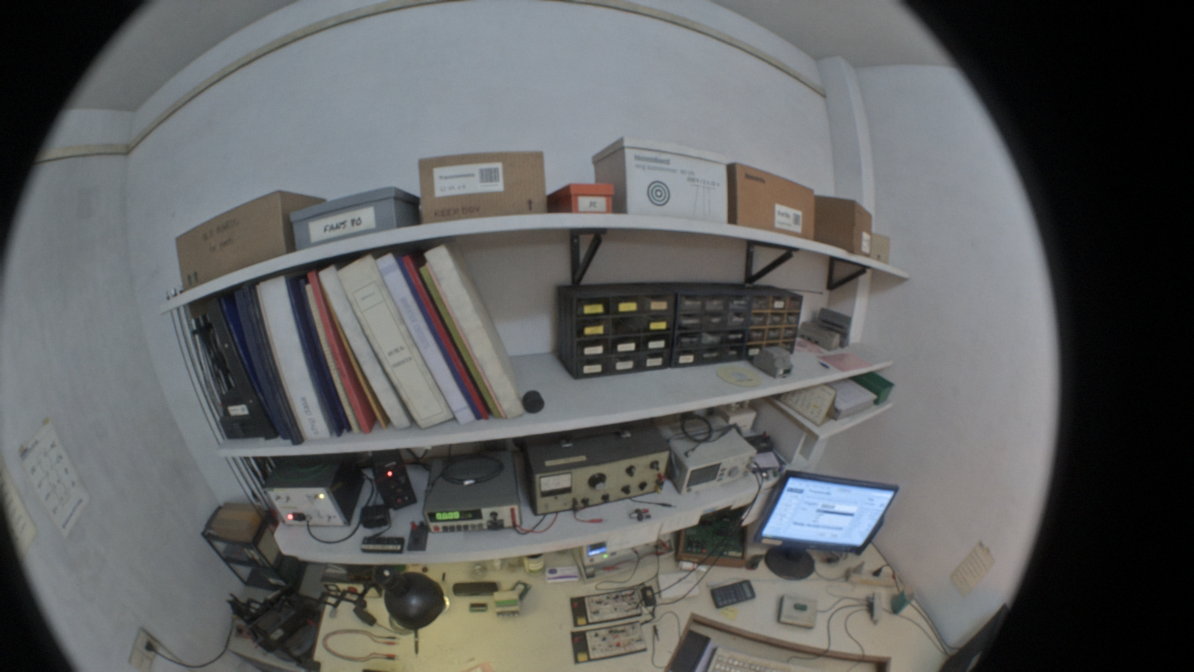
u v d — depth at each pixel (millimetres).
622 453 724
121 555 355
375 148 615
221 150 496
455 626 826
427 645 757
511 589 955
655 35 524
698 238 810
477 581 987
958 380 389
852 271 791
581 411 609
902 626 335
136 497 517
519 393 662
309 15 361
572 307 673
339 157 606
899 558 563
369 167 633
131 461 531
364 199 429
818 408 710
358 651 703
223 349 459
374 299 473
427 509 676
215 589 773
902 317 644
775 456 828
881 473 765
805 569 767
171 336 681
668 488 796
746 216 475
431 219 483
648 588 881
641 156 426
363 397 575
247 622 476
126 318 540
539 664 705
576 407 624
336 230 446
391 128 599
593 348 704
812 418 723
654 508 741
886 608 449
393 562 699
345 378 524
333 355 503
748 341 769
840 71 405
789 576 772
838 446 1034
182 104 347
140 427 604
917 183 384
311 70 467
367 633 769
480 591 922
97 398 398
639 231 788
